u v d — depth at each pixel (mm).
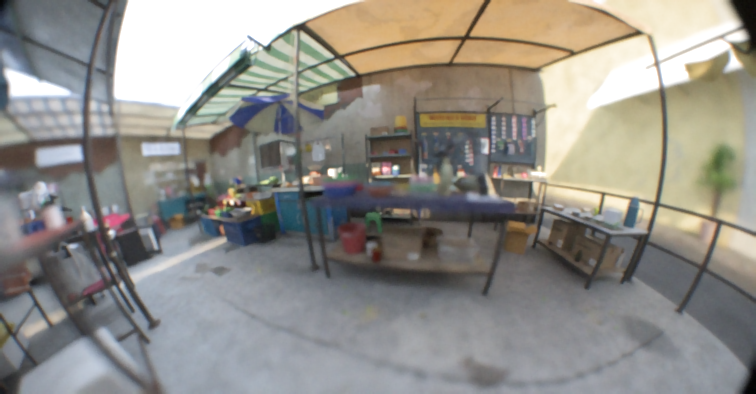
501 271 1162
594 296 551
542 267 1064
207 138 4262
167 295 795
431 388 447
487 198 813
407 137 2440
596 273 589
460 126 2200
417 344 680
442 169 999
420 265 1076
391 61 1913
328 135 2967
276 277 1293
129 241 1000
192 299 844
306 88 2726
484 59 1602
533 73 1542
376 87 2459
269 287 1148
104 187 1414
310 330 787
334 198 1101
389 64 2026
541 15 489
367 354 647
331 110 2811
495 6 614
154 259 1264
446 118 2234
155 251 1411
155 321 521
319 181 1978
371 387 481
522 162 2010
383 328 807
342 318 890
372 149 2775
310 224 2156
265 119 2429
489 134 2094
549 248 1155
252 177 3939
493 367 463
